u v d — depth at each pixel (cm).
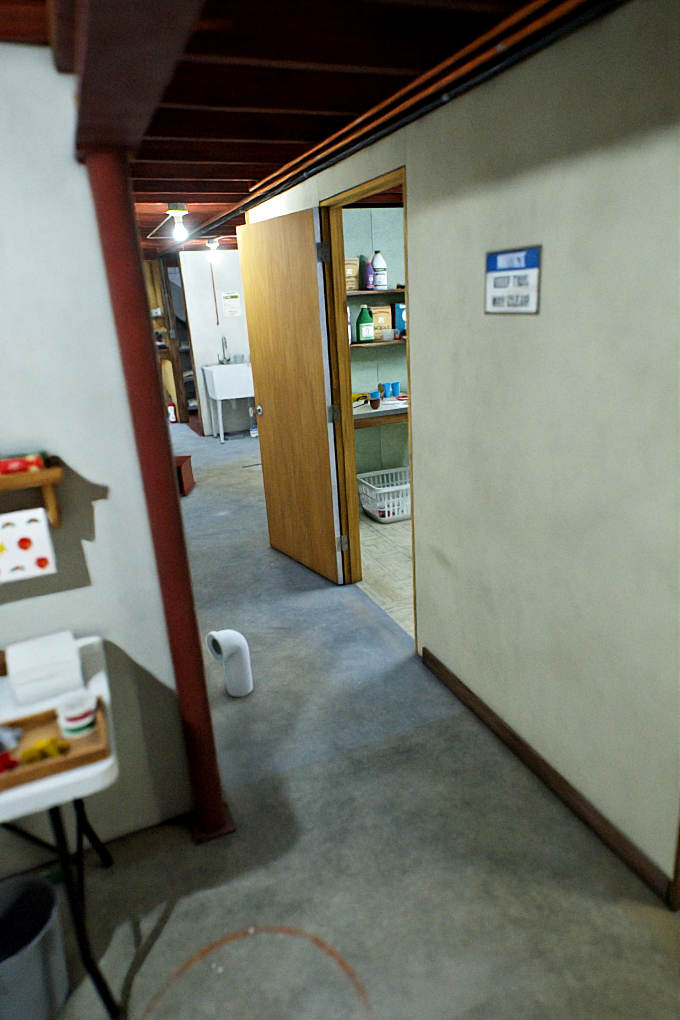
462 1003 156.4
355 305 469.7
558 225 170.1
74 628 184.1
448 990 159.1
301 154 260.0
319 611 347.9
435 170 218.0
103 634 187.8
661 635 162.2
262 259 361.0
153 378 163.1
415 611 294.3
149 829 212.0
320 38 163.4
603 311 161.0
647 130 141.6
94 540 179.4
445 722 253.7
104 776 131.8
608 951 166.3
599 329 163.1
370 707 265.4
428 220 227.1
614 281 156.3
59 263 158.0
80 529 177.1
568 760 207.3
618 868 188.5
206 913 182.3
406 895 183.6
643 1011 153.2
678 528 151.6
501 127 184.3
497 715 243.1
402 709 263.0
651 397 152.1
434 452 251.8
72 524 176.0
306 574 394.9
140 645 193.1
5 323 157.2
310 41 162.7
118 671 192.7
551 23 185.3
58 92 149.1
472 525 235.3
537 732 220.5
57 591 179.4
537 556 202.8
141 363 160.6
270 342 375.4
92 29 83.6
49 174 152.5
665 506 153.8
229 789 226.3
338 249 321.9
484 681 247.5
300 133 243.6
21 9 140.1
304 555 402.4
